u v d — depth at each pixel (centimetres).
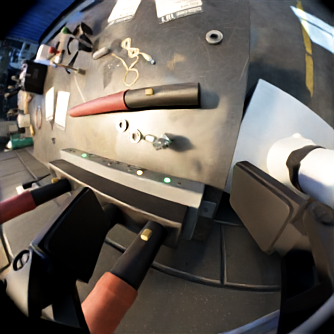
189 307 12.2
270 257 21.6
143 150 25.2
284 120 28.3
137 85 22.1
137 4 16.1
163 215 16.3
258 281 16.1
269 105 28.7
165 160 24.3
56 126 34.2
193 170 23.2
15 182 25.8
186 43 17.4
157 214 16.3
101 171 24.0
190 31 16.4
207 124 20.4
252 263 20.7
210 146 21.2
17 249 9.3
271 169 31.1
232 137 19.8
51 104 33.2
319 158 14.2
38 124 41.3
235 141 19.8
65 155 27.9
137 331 7.4
